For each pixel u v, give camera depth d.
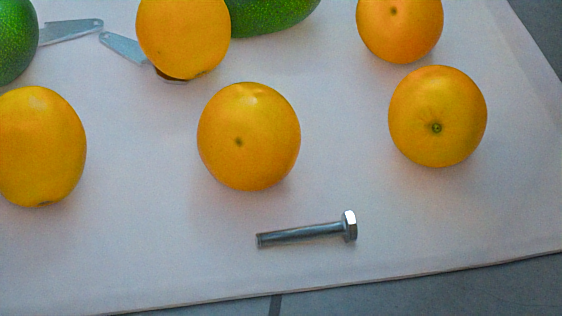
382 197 0.644
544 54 0.786
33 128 0.582
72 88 0.703
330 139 0.683
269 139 0.601
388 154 0.677
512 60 0.755
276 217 0.625
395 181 0.657
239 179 0.609
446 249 0.614
